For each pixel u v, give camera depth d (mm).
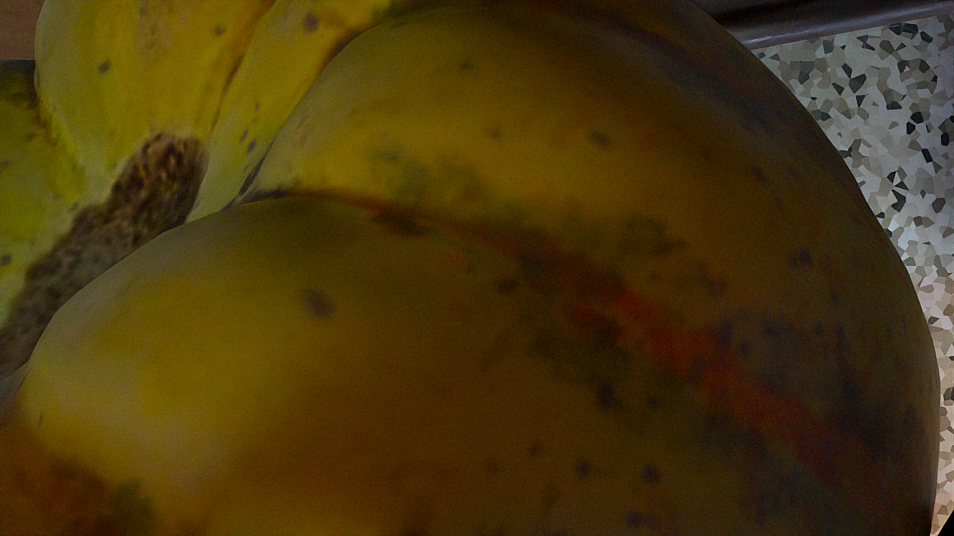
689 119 97
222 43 110
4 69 126
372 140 89
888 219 305
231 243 84
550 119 90
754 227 96
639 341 90
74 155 118
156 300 82
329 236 85
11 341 112
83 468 80
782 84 118
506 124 89
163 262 84
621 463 85
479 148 89
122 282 85
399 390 80
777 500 93
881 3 253
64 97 118
